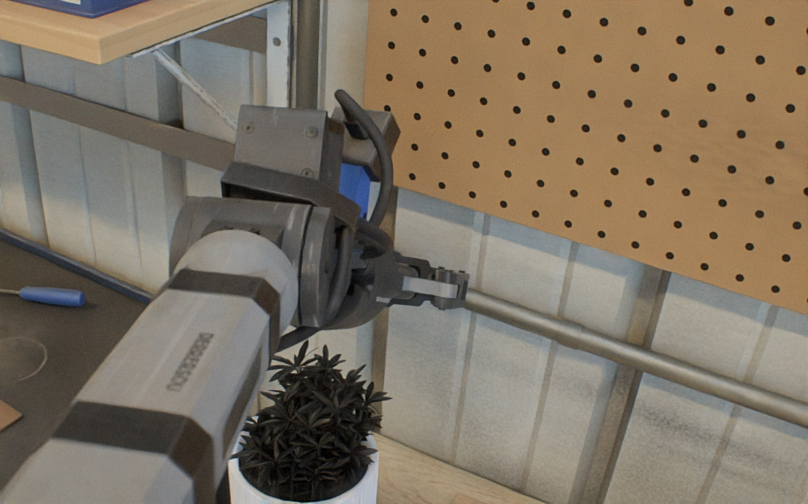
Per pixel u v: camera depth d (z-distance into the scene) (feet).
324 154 1.545
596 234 2.034
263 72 2.403
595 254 2.153
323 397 2.127
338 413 2.093
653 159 1.881
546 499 2.608
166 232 2.908
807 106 1.663
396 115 2.157
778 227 1.805
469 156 2.109
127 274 3.122
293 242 1.291
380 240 1.546
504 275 2.316
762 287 1.883
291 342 1.402
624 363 2.177
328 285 1.449
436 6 1.970
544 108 1.955
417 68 2.068
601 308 2.214
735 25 1.664
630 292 2.186
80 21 1.758
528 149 2.022
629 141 1.890
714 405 2.173
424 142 2.153
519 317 2.275
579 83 1.887
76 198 3.077
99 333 2.849
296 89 2.297
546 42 1.881
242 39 2.367
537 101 1.956
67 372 2.667
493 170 2.094
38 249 3.215
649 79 1.804
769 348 2.027
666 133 1.839
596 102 1.887
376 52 2.103
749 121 1.737
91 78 2.759
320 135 1.499
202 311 1.048
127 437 0.770
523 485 2.635
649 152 1.878
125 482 0.709
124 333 2.860
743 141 1.762
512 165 2.062
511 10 1.887
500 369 2.466
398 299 1.983
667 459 2.321
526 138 2.012
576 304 2.246
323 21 2.243
